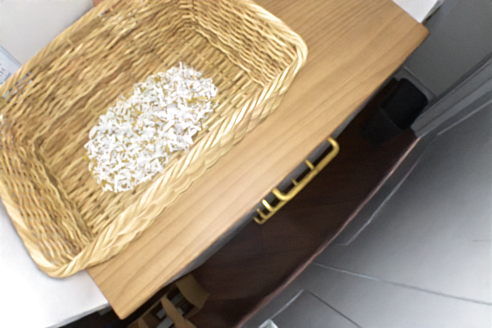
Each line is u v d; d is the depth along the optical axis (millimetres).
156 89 376
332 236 1214
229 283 1158
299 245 1205
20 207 245
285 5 460
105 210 353
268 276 1167
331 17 453
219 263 1183
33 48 429
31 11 375
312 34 441
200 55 417
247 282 1160
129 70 411
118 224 227
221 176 372
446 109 1092
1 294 178
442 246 446
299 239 1212
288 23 447
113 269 335
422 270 442
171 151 365
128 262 339
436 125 1189
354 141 1344
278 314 906
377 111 1126
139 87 385
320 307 699
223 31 378
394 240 677
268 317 936
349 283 666
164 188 239
